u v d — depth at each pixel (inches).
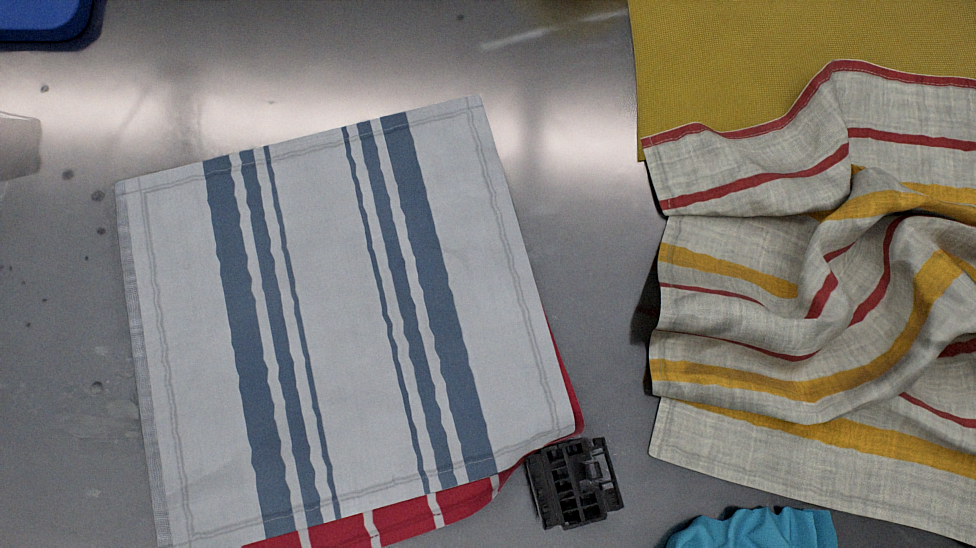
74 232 15.85
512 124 16.55
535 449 13.45
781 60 16.95
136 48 17.09
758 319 13.43
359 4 17.41
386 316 15.18
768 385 14.48
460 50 17.07
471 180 16.01
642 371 15.02
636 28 17.17
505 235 15.66
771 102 16.64
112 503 14.31
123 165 16.28
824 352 14.83
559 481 13.26
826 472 14.37
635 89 16.79
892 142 16.33
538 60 17.00
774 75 16.84
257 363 14.92
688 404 14.77
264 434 14.53
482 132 16.33
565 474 13.94
